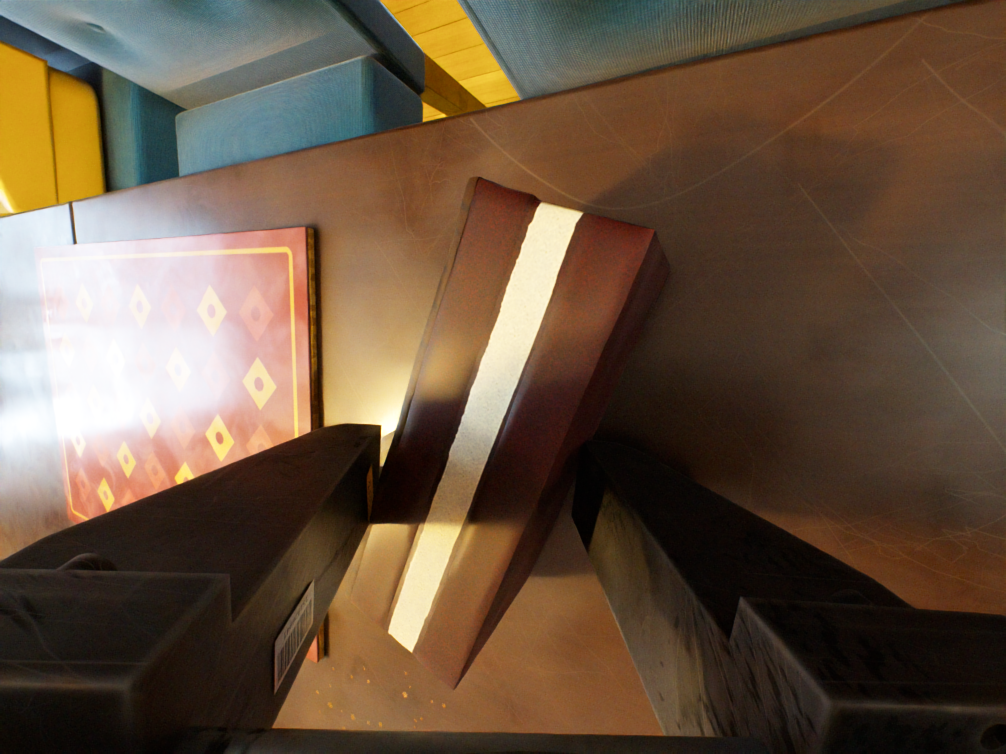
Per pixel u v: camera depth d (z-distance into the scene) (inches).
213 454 8.83
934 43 3.50
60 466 13.22
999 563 3.71
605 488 3.77
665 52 12.28
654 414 4.88
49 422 13.18
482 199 3.31
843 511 4.17
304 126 21.00
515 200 3.20
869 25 3.67
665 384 4.78
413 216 6.05
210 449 8.86
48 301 11.64
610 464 4.00
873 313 3.88
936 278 3.66
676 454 4.82
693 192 4.42
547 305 3.18
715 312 4.47
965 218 3.54
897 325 3.82
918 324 3.75
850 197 3.86
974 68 3.41
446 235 5.84
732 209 4.28
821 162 3.92
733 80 4.15
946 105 3.51
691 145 4.38
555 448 3.29
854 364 3.99
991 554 3.72
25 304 12.89
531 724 6.21
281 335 7.38
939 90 3.52
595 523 3.97
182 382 9.03
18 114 25.54
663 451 4.88
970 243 3.54
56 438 13.08
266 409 7.83
